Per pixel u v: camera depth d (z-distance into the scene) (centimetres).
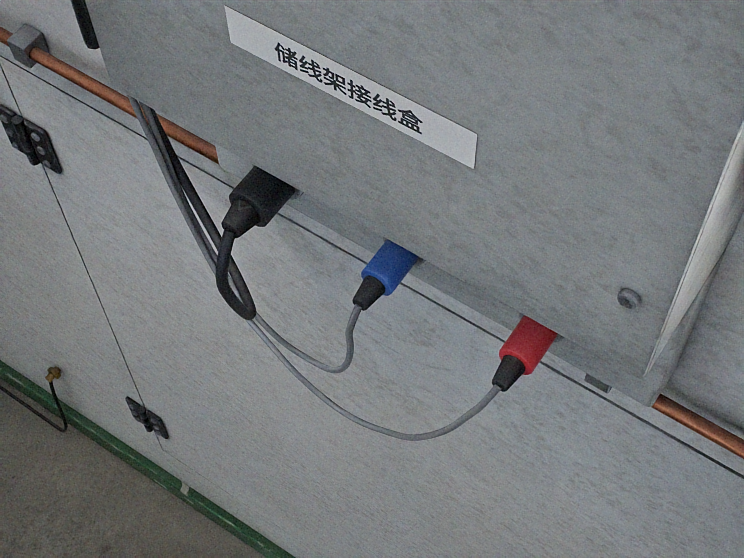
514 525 100.4
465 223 50.8
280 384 108.6
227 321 104.4
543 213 46.8
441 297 77.6
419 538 118.5
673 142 39.3
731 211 48.6
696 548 83.1
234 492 148.9
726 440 67.0
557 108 41.5
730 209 47.7
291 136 54.0
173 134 78.9
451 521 109.0
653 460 77.1
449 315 78.7
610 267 46.9
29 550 162.7
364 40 45.2
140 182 92.6
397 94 46.5
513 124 43.7
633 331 49.4
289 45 48.4
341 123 50.6
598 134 41.3
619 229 44.7
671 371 65.5
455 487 101.9
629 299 47.1
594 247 46.5
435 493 106.0
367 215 55.3
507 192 47.2
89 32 57.6
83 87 81.4
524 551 103.7
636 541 88.2
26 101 93.9
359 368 94.7
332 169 54.0
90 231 107.8
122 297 116.7
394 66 45.3
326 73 48.3
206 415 130.4
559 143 42.9
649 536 86.2
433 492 106.1
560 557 99.7
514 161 45.3
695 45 35.6
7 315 149.2
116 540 163.2
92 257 113.0
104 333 129.9
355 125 50.1
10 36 82.7
